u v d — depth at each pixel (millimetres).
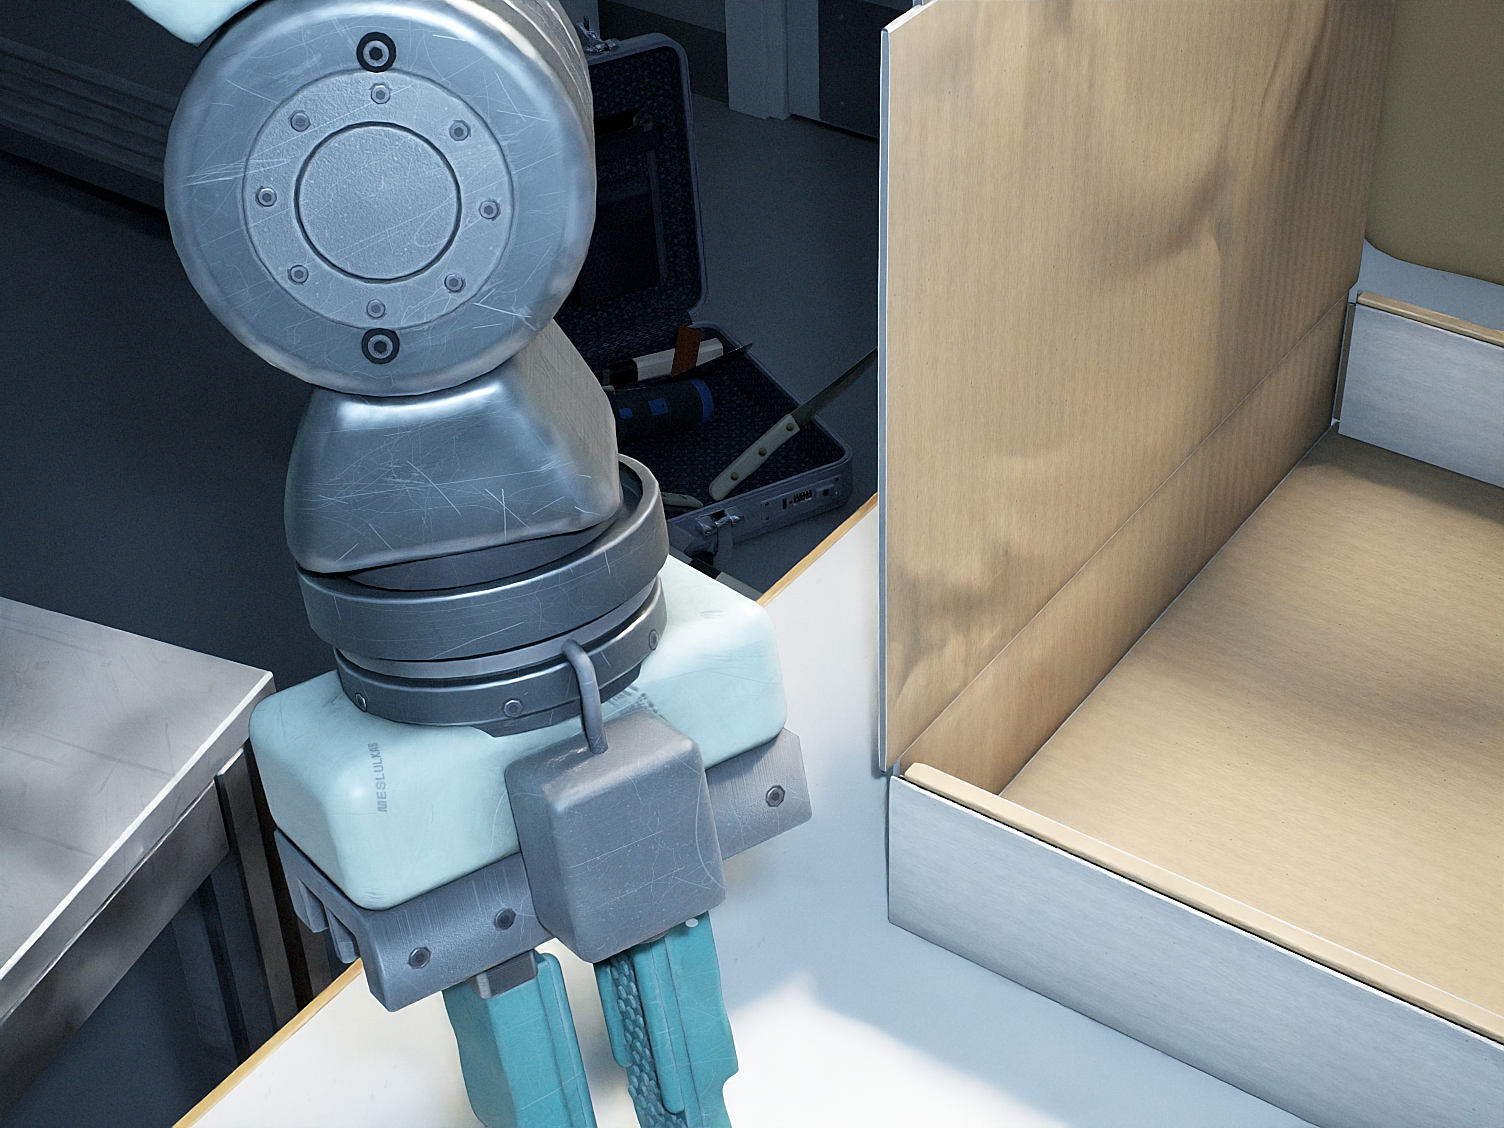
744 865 822
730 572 2425
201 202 399
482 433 422
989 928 766
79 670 881
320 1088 751
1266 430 944
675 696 467
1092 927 737
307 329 409
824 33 3072
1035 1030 761
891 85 616
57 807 823
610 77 2542
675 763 446
